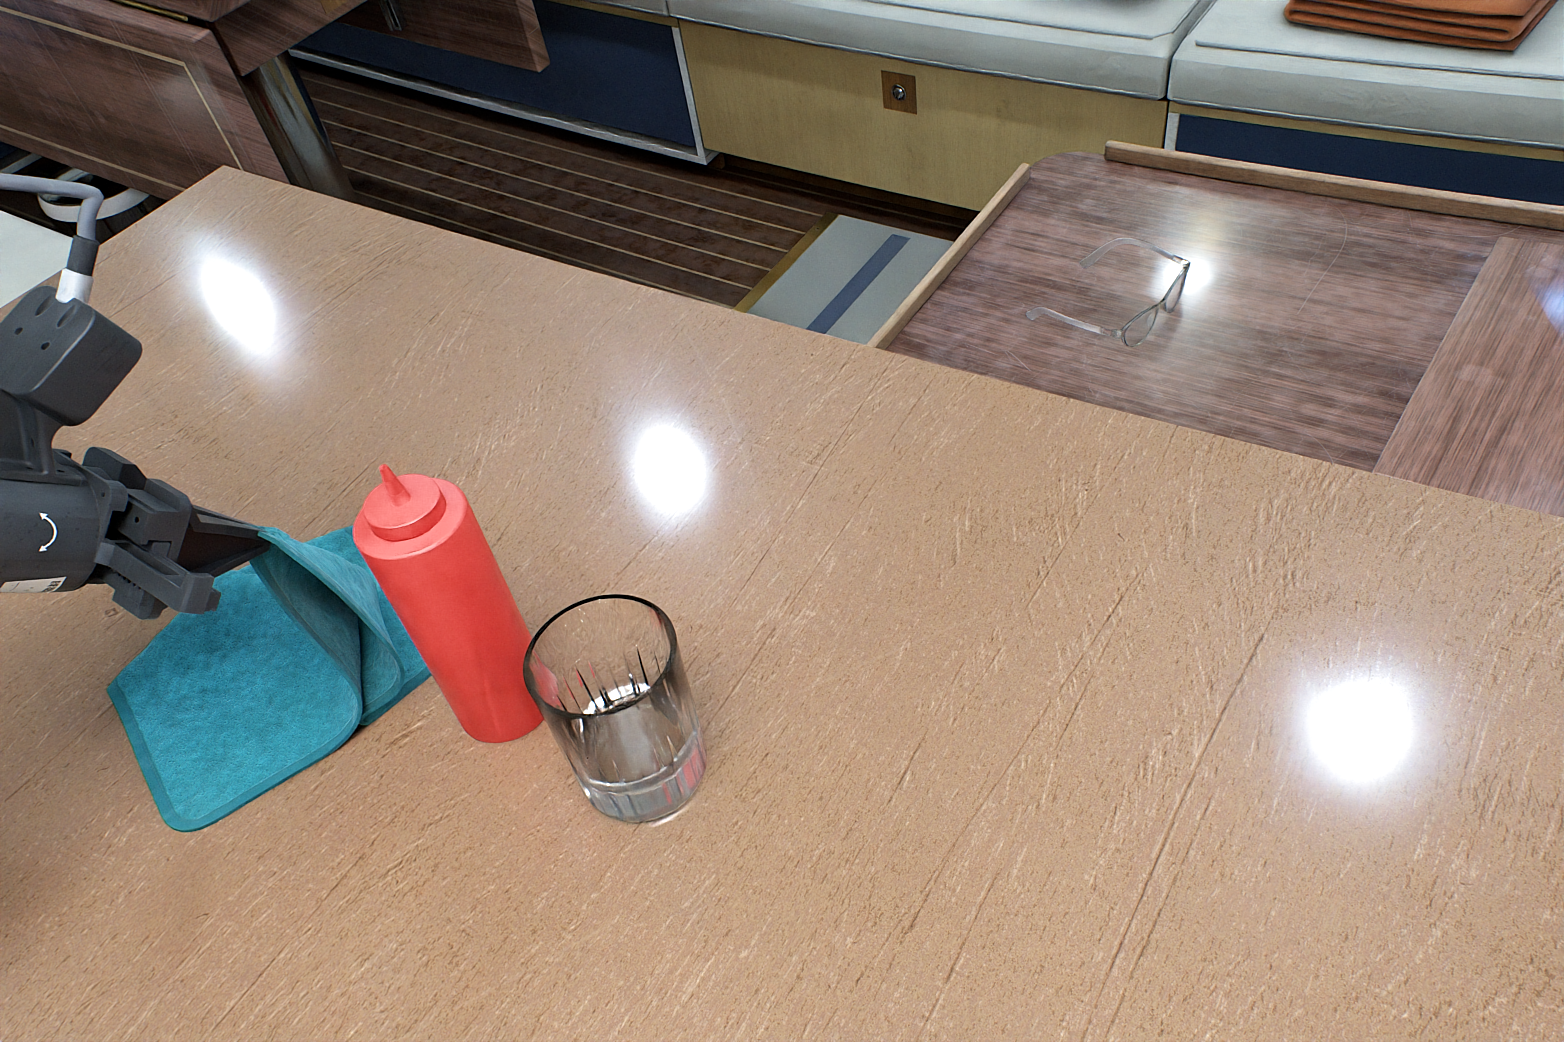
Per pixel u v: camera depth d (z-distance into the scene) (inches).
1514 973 21.90
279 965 25.00
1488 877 23.00
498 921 24.90
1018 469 31.30
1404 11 68.08
